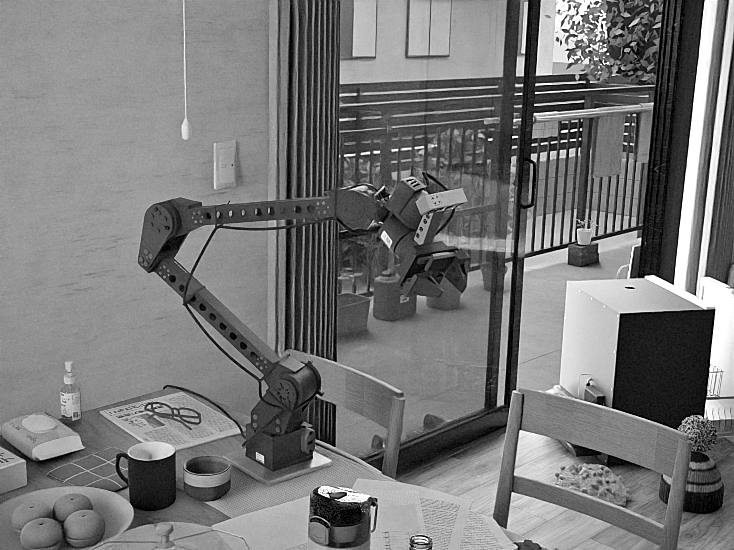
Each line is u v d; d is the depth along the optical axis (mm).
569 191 11559
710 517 3322
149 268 1962
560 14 10125
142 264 1959
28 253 2329
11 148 2253
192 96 2566
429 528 1738
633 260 4683
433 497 1848
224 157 2661
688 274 4509
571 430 2141
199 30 2544
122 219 2487
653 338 3580
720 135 4278
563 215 6643
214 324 1951
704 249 4412
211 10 2558
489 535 1727
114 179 2451
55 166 2336
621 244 7304
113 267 2495
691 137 4408
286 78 2548
